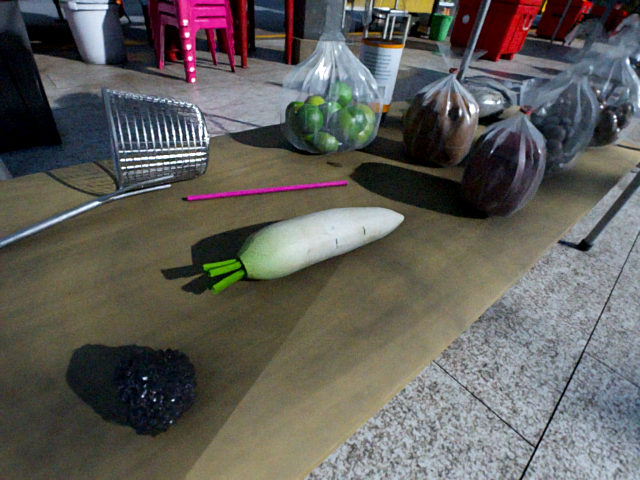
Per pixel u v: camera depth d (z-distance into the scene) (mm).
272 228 278
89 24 1705
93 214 348
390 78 569
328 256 302
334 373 231
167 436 191
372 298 289
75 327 241
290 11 1993
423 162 518
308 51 2122
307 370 231
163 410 175
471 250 353
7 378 208
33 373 212
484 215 411
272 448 191
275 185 424
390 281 307
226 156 477
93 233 324
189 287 281
